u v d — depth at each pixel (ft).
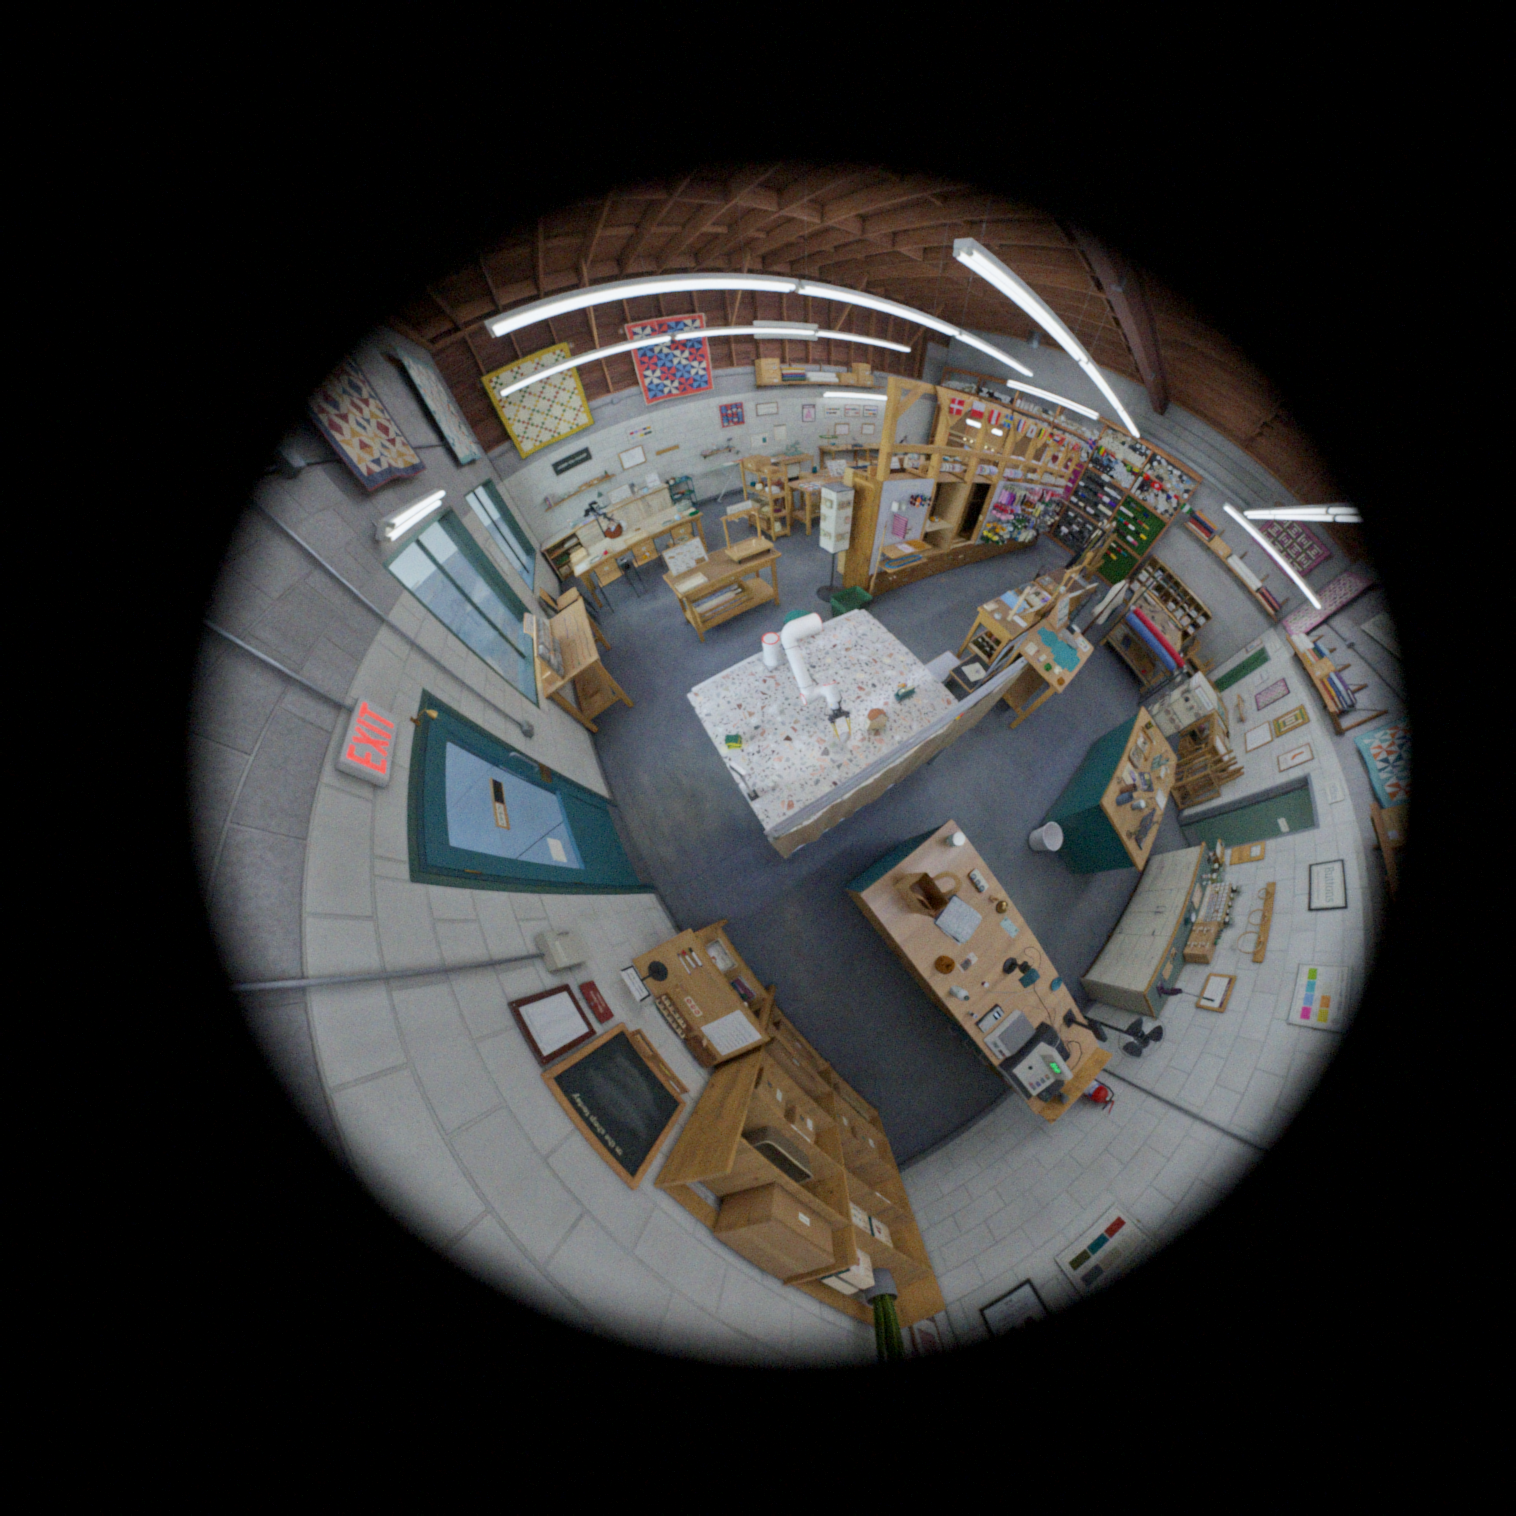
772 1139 2.219
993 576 13.098
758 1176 1.505
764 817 5.782
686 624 11.560
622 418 8.643
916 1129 4.573
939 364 10.580
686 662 10.758
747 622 11.428
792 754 6.240
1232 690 6.727
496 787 3.660
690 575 9.101
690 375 7.905
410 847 1.573
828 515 8.297
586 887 4.833
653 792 8.925
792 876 7.991
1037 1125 2.901
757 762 6.193
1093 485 10.250
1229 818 4.745
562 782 6.146
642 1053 2.837
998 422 5.269
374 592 1.359
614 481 12.001
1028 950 4.347
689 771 9.157
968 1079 5.198
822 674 6.959
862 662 7.082
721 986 4.473
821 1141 2.945
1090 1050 3.045
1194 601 8.527
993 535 11.195
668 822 8.578
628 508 13.109
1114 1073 2.631
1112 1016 4.255
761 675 6.986
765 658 6.911
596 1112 1.495
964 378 10.842
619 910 5.420
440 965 1.266
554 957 2.728
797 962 7.104
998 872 7.743
